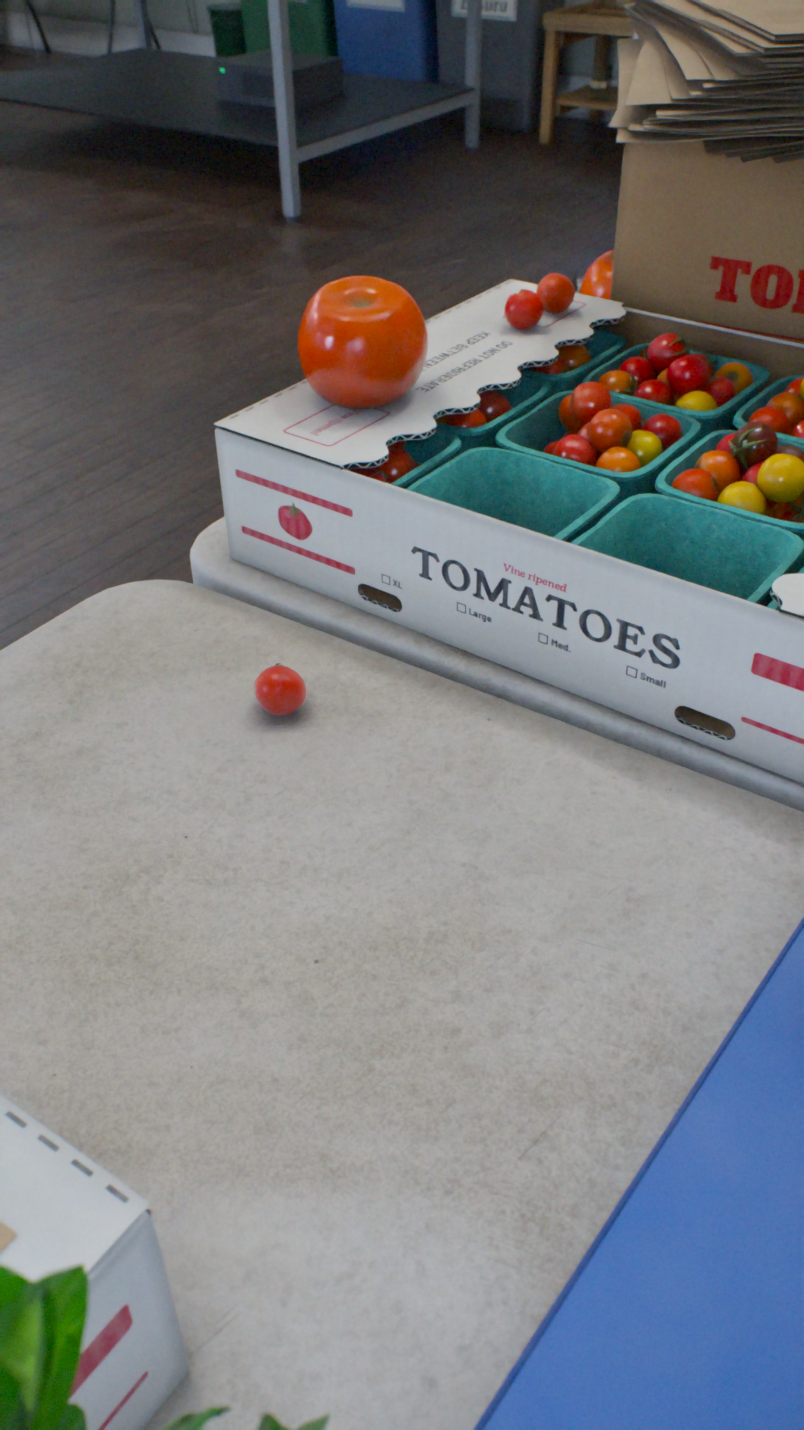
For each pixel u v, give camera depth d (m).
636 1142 0.435
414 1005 0.486
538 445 0.790
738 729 0.599
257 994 0.491
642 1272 0.311
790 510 0.700
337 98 4.519
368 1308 0.389
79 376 2.974
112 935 0.517
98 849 0.560
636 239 0.867
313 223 4.036
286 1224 0.412
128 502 2.437
